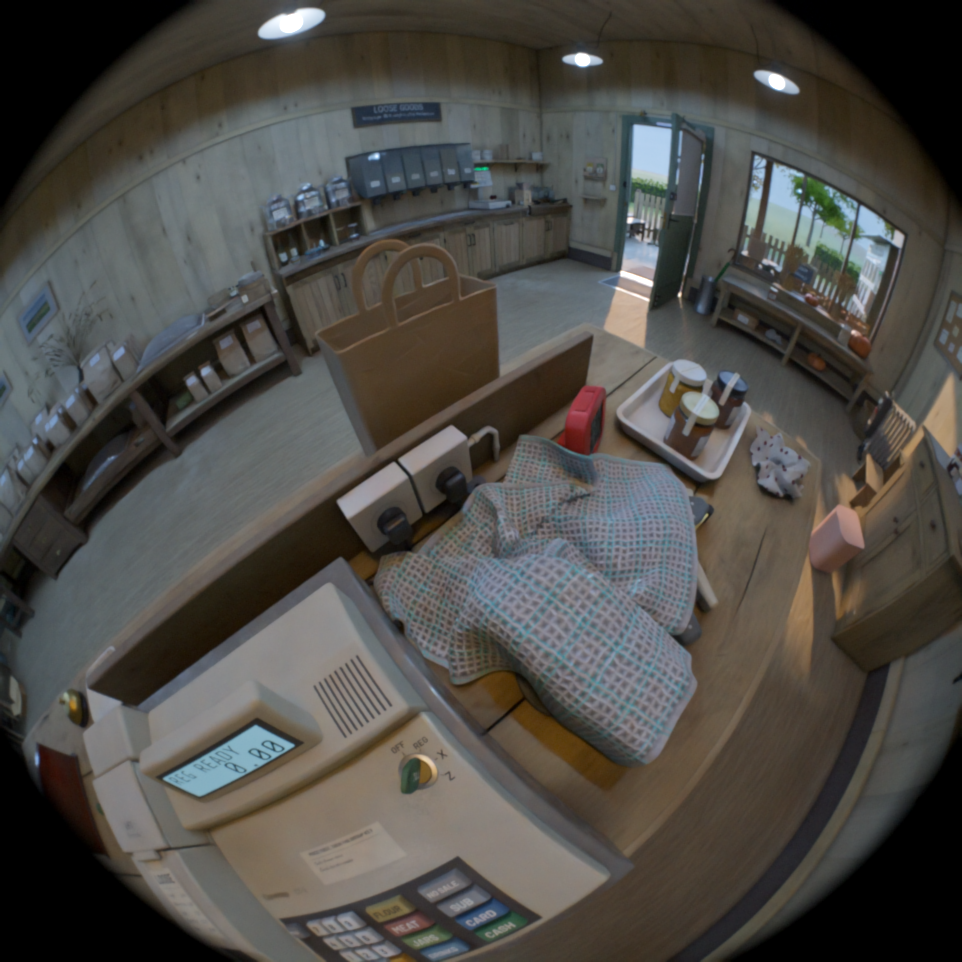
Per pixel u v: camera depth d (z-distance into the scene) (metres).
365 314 0.416
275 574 0.345
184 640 0.274
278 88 1.144
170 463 1.972
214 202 1.570
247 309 1.883
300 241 2.316
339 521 0.380
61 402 1.230
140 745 0.105
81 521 1.461
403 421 0.462
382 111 1.893
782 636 0.978
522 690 0.312
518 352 2.446
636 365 0.699
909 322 1.012
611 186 2.967
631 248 4.870
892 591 0.569
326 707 0.169
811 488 0.444
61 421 1.096
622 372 0.681
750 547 0.395
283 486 1.735
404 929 0.061
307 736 0.144
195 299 1.975
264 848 0.098
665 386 0.561
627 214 3.183
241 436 2.074
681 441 0.484
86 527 1.560
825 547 1.066
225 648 0.252
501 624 0.269
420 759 0.170
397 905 0.079
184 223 1.487
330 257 2.230
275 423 2.124
